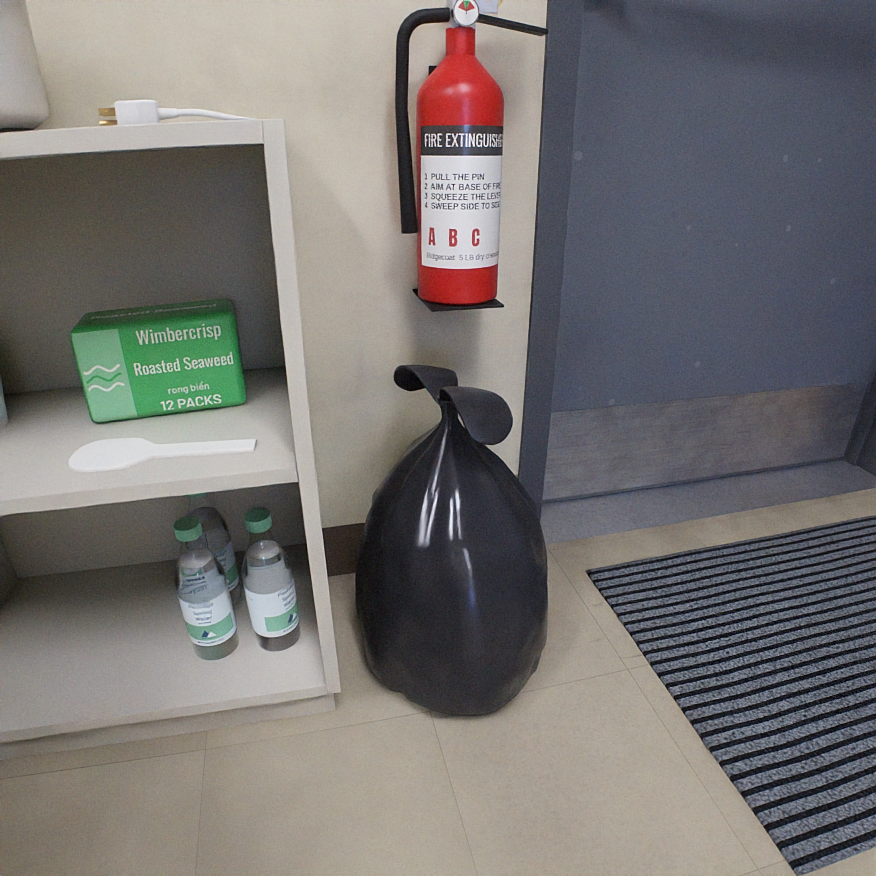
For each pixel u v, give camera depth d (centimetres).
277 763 73.9
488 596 71.7
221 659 77.8
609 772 72.3
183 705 71.4
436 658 74.4
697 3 87.6
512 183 83.6
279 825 66.6
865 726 75.8
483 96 66.9
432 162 70.9
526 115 79.7
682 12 87.8
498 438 70.1
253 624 78.0
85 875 60.8
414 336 91.0
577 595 102.0
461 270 75.9
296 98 72.8
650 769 72.4
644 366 116.4
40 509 56.1
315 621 84.9
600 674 86.5
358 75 73.1
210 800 69.2
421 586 73.0
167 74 68.3
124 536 93.3
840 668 85.0
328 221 80.7
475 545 71.6
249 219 76.6
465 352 94.1
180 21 66.1
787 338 121.2
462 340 93.1
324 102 73.7
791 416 131.3
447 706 76.8
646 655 88.6
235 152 72.5
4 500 54.8
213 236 76.5
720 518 121.8
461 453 75.7
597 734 77.3
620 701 82.0
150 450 62.5
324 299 85.5
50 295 75.0
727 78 94.0
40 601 87.6
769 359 122.6
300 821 67.1
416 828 66.4
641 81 91.5
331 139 75.9
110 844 63.9
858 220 112.0
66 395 78.1
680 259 107.5
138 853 63.2
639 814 67.2
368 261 84.4
